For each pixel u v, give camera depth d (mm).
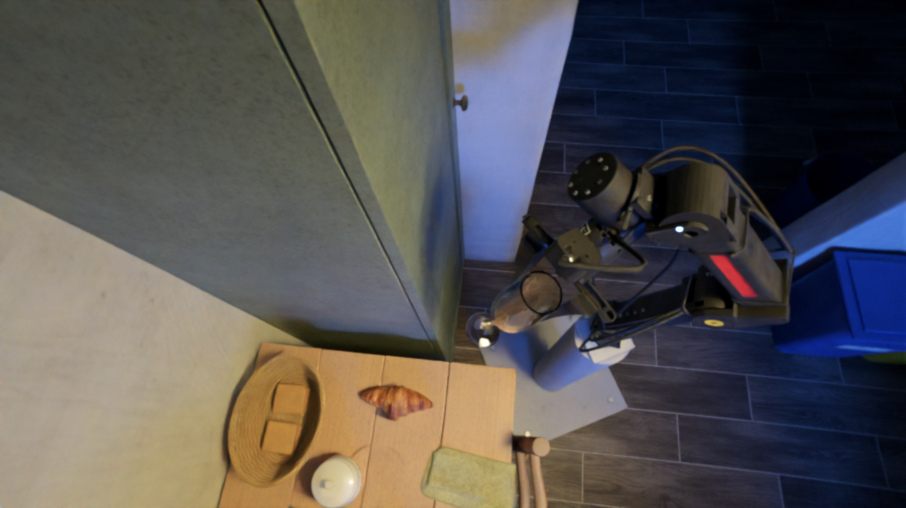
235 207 421
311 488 863
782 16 2250
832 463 1506
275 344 973
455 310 1606
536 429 1579
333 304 757
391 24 399
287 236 478
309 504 853
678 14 2292
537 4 714
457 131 1053
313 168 337
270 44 225
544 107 938
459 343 1719
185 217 458
